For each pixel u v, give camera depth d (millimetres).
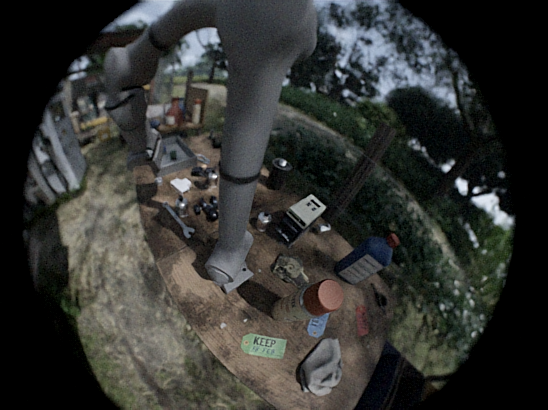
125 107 115
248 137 114
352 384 191
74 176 793
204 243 403
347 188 616
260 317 312
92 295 514
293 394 174
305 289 231
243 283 362
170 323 725
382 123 398
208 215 439
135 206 1217
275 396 167
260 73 69
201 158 673
